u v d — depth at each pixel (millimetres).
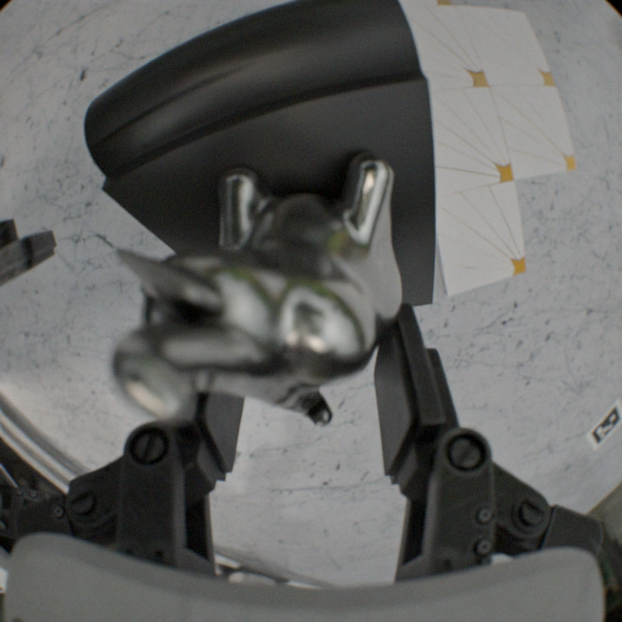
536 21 164
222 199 69
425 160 72
